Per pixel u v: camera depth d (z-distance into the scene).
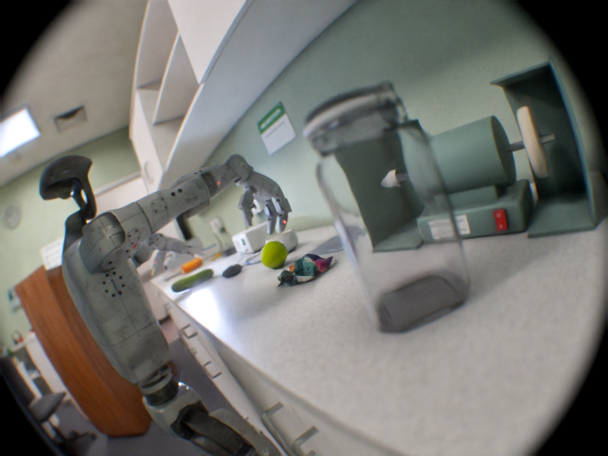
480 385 0.138
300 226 1.221
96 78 1.855
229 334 0.416
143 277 4.269
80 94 1.908
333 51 0.707
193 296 0.808
